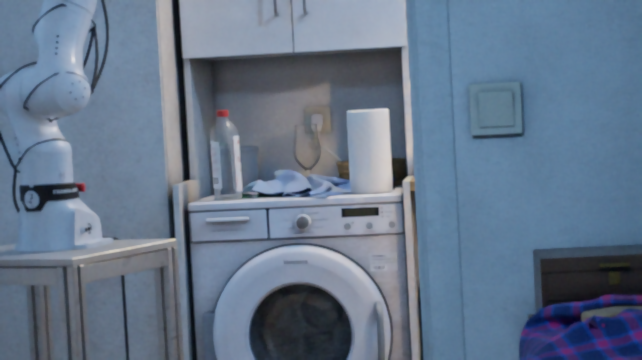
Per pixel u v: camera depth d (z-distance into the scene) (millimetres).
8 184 4551
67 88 3345
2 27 4528
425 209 2555
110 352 4546
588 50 2500
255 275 4436
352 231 4440
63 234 3409
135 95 4498
